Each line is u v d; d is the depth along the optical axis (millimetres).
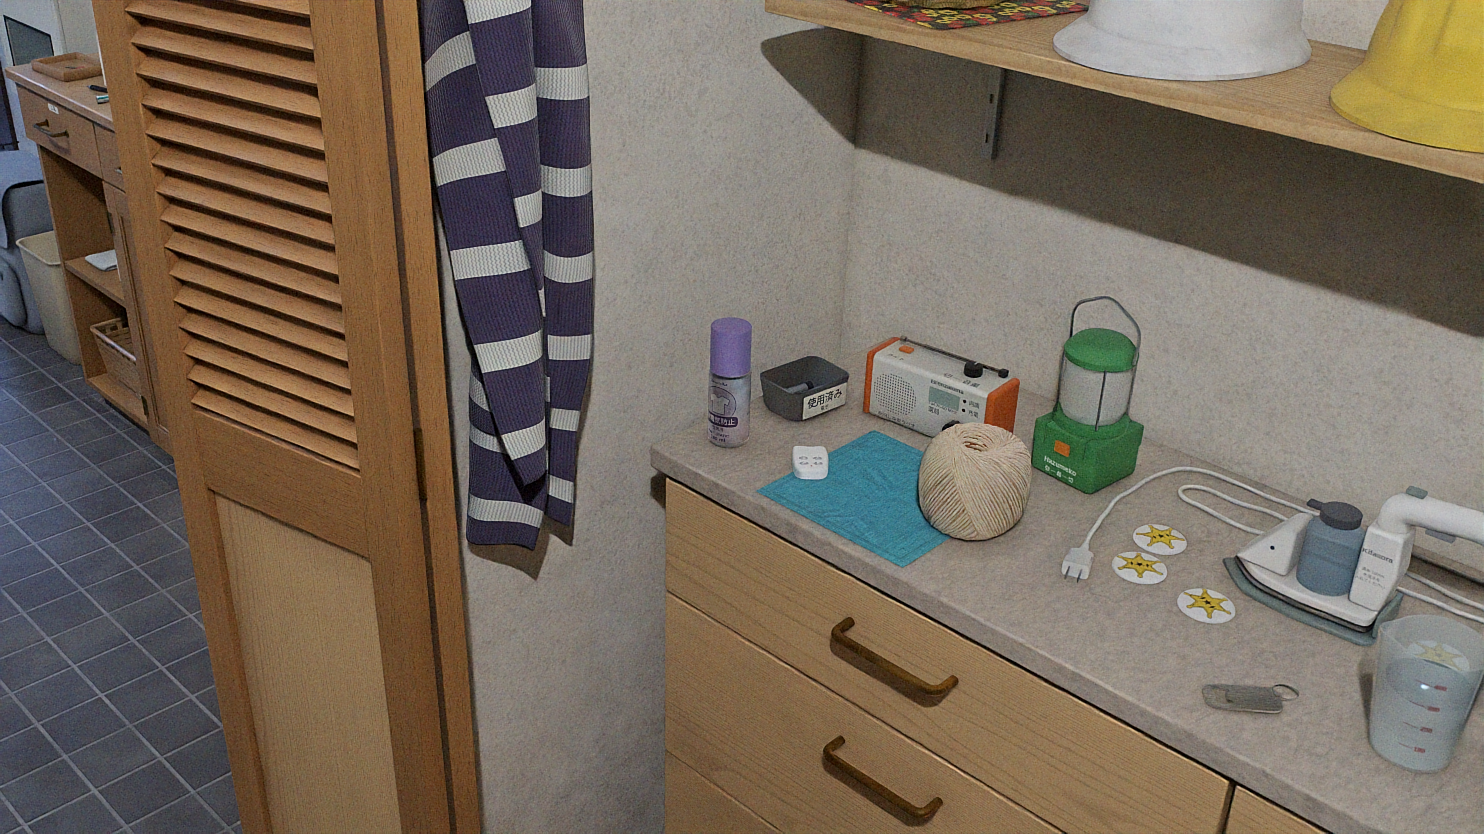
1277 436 1630
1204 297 1639
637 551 1899
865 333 2035
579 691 1912
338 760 1514
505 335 1430
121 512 3097
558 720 1901
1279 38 1322
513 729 1840
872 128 1905
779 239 1888
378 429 1241
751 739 1755
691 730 1843
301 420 1299
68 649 2670
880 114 1888
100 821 2281
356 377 1229
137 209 1307
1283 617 1422
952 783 1521
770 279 1904
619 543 1866
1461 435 1480
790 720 1686
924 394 1714
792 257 1922
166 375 1388
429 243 1195
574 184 1447
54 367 3707
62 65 3119
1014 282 1822
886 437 1727
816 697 1637
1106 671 1337
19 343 3828
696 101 1686
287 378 1299
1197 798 1293
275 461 1346
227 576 1488
